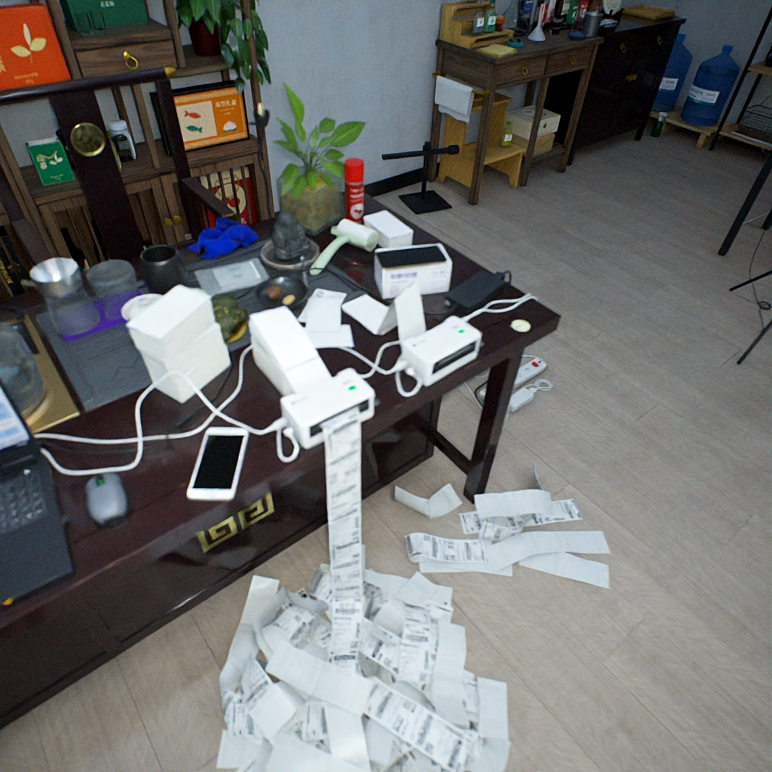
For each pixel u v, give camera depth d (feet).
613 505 5.831
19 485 2.867
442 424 6.571
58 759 4.055
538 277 8.952
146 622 4.498
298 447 3.196
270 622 4.678
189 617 4.831
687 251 9.730
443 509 5.656
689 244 9.912
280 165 9.176
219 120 7.381
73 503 2.875
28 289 7.086
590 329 8.008
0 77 5.574
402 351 3.625
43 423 3.240
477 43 9.307
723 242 9.535
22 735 4.154
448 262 4.212
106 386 3.509
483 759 4.005
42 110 6.719
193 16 6.667
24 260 7.483
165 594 4.440
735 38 12.795
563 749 4.216
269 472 3.062
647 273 9.159
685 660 4.720
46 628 3.788
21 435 2.886
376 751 3.908
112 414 3.328
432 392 3.642
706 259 9.555
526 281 8.855
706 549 5.495
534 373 7.154
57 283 3.543
